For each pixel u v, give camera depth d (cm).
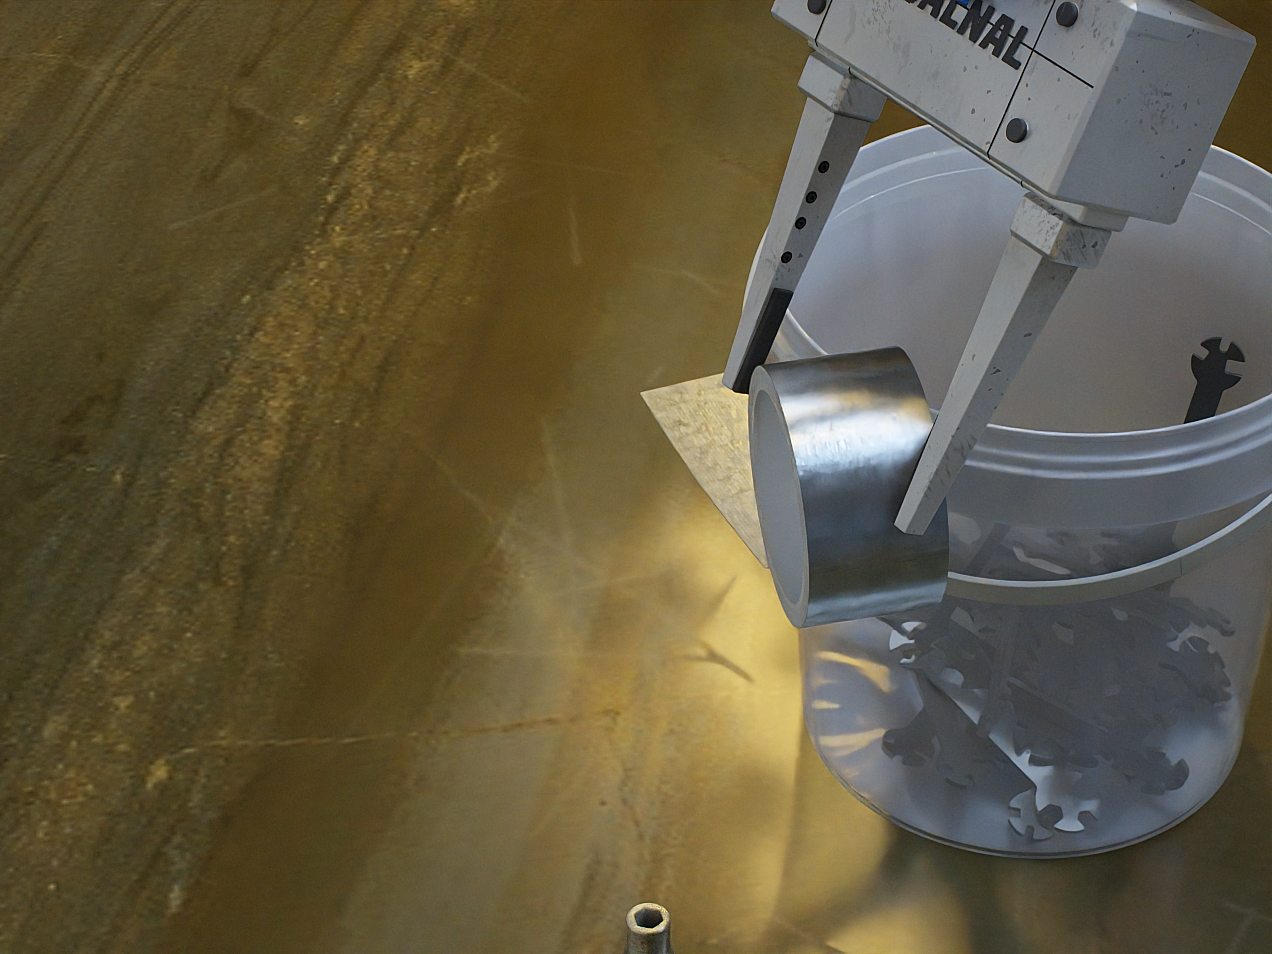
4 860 110.6
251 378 133.3
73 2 158.9
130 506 126.4
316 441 129.7
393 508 126.2
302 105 150.8
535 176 145.6
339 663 118.8
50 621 120.8
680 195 144.2
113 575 123.0
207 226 142.5
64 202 144.2
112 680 118.1
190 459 128.8
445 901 108.9
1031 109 78.4
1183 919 107.9
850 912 108.3
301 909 108.6
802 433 84.2
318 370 133.7
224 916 108.4
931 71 81.3
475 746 115.1
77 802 112.9
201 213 143.4
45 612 121.3
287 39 155.7
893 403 84.8
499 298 137.8
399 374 133.4
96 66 153.8
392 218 142.9
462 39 155.6
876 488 84.1
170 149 147.7
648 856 110.6
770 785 113.4
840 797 112.8
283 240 141.6
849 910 108.4
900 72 82.2
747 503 93.1
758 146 147.5
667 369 133.5
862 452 84.1
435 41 155.4
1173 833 111.2
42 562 123.7
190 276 139.3
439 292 138.2
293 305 137.5
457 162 146.6
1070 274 80.8
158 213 143.4
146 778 113.9
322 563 123.5
